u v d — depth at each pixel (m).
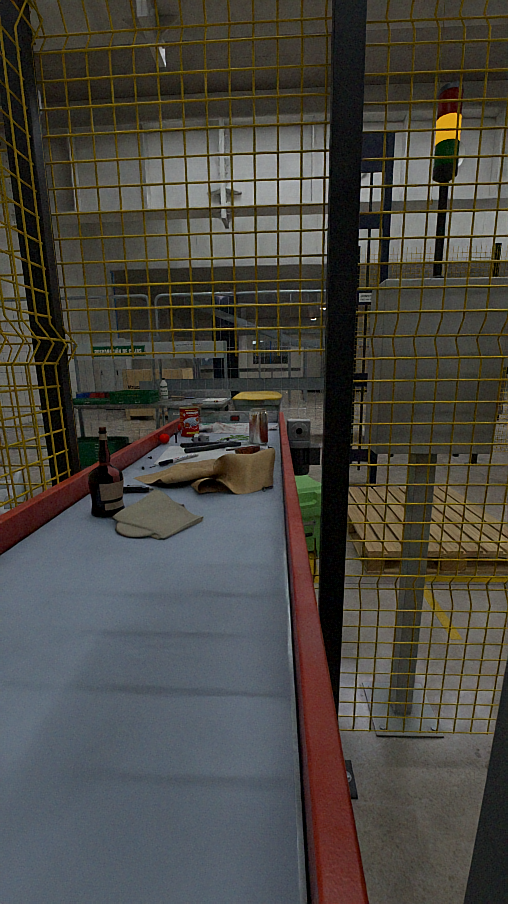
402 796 1.084
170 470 0.967
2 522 0.582
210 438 1.473
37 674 0.345
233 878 0.204
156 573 0.514
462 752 1.205
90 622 0.416
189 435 1.493
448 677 1.499
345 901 0.161
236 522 0.679
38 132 0.786
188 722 0.297
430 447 0.920
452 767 1.160
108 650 0.374
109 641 0.387
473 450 1.070
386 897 0.872
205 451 1.239
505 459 4.866
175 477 0.861
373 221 3.182
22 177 0.787
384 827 1.010
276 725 0.293
